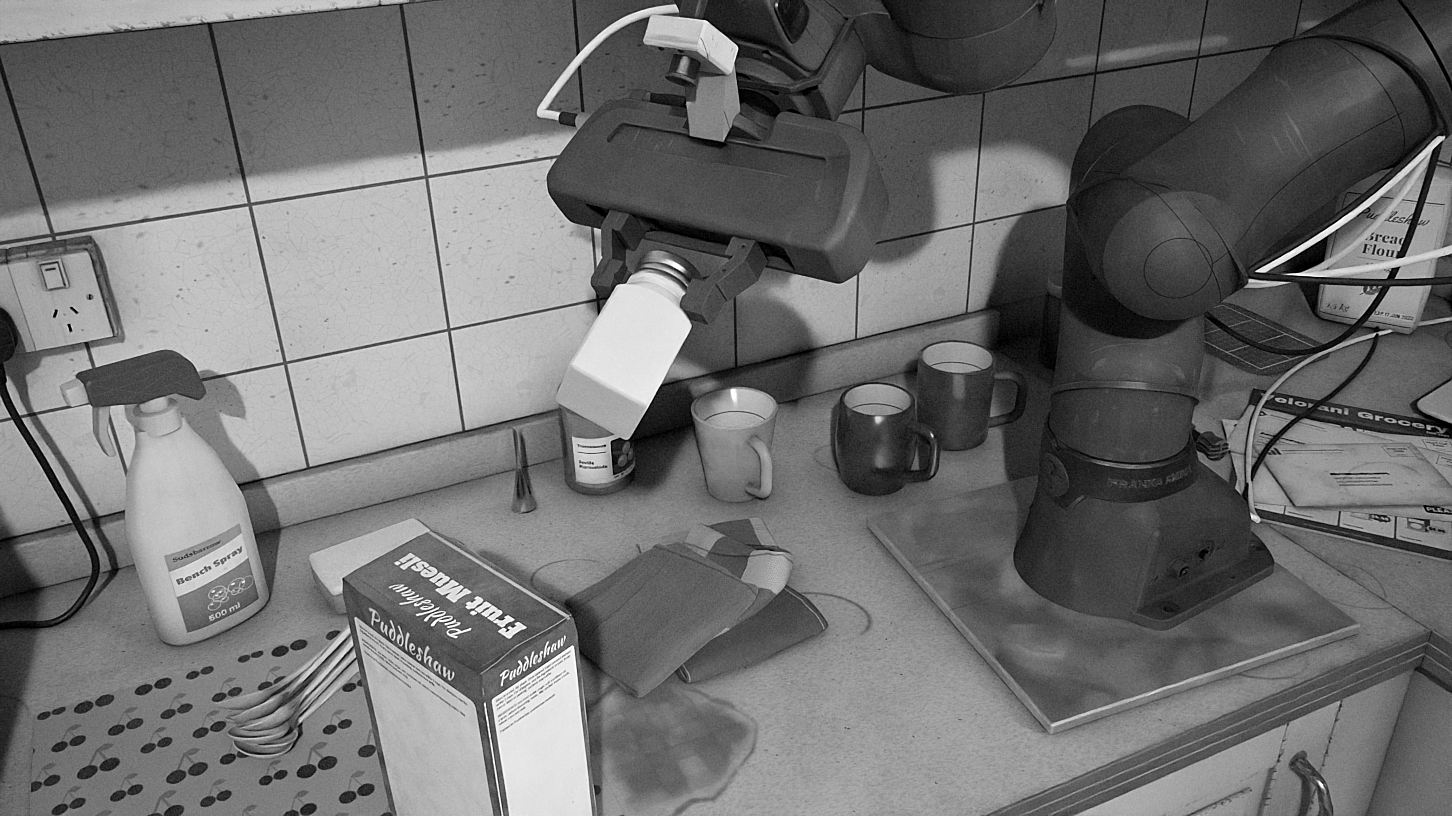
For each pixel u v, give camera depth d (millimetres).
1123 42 1362
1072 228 951
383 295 1118
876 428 1142
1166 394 918
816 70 667
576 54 1098
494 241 1142
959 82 694
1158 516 965
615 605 1016
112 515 1097
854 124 1257
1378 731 1050
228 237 1036
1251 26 1434
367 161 1059
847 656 981
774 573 1029
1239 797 996
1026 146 1366
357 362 1135
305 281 1081
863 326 1377
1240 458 1226
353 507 1183
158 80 962
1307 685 942
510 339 1193
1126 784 889
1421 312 1457
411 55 1036
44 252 960
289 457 1147
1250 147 803
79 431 1053
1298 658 967
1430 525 1117
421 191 1091
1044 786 855
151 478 944
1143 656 956
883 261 1350
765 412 1185
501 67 1074
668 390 1285
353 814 844
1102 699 915
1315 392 1352
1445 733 1017
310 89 1013
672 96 720
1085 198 875
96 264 980
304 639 1011
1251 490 1165
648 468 1242
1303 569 1068
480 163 1103
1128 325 929
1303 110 802
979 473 1219
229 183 1018
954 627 1010
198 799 859
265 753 891
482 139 1095
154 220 1005
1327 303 1499
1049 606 1014
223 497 986
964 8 641
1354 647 977
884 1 680
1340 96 794
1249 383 1374
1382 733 1055
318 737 910
